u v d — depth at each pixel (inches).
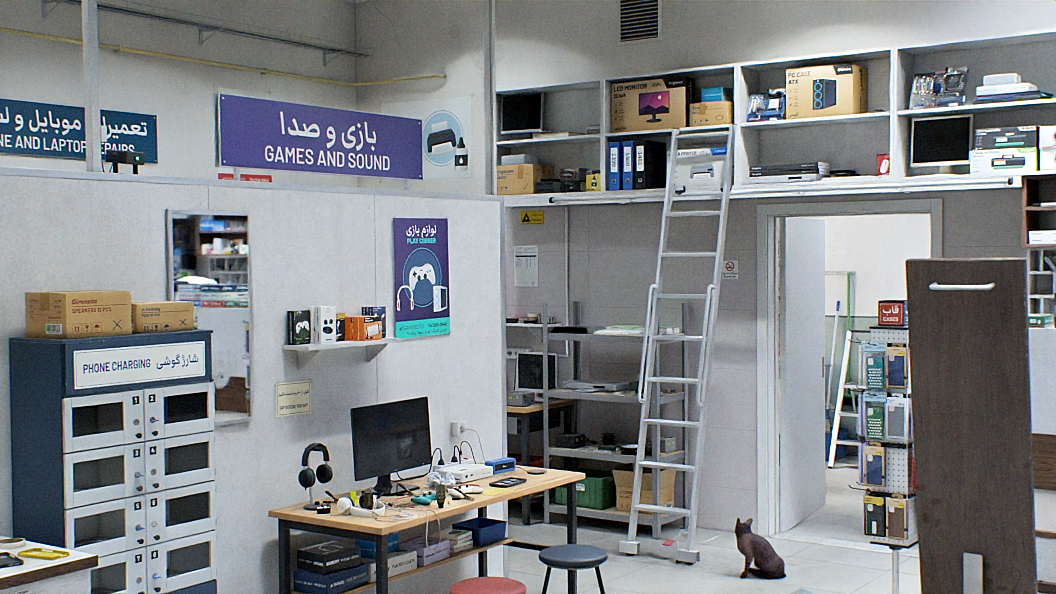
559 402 343.36
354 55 392.16
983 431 108.30
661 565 289.55
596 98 341.81
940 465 110.99
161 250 195.69
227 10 350.39
